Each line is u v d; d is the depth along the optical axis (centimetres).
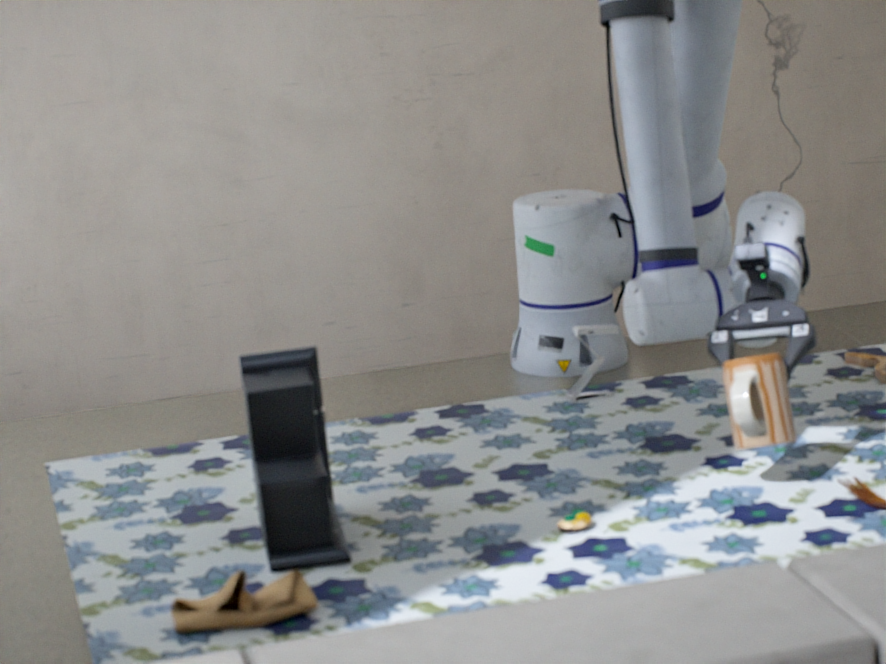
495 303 400.1
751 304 295.6
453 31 386.4
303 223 387.5
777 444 303.7
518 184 396.0
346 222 389.5
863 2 404.9
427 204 392.5
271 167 383.8
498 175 394.6
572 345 348.1
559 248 345.3
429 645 214.4
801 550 261.2
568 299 347.3
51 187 374.8
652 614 218.0
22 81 369.5
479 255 397.2
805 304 416.0
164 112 376.8
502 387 344.9
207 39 375.8
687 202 310.6
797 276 298.5
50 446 331.2
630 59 309.5
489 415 329.2
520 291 353.1
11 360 379.9
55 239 377.1
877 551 230.8
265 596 254.8
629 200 317.6
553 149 396.2
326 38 381.0
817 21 403.4
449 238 395.0
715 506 279.6
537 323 350.2
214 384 390.2
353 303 393.3
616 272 349.1
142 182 378.6
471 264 397.2
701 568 257.7
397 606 253.0
